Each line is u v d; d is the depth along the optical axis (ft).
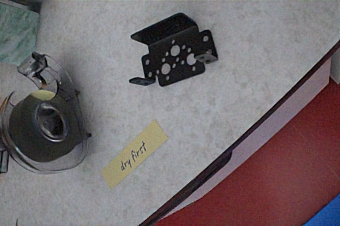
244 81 0.603
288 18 0.558
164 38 0.692
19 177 0.991
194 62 0.660
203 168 0.643
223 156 0.657
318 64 0.541
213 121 0.635
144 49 0.728
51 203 0.896
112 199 0.767
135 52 0.741
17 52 0.896
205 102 0.645
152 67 0.706
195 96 0.657
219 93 0.630
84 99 0.826
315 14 0.531
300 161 3.218
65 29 0.881
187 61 0.669
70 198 0.850
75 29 0.857
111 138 0.772
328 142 3.068
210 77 0.641
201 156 0.646
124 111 0.753
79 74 0.839
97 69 0.804
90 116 0.812
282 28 0.565
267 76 0.580
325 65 1.740
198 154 0.650
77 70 0.844
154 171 0.705
